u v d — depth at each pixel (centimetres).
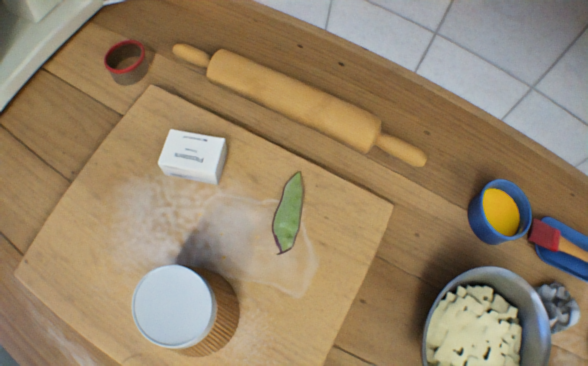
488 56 41.5
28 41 49.5
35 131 48.1
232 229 43.0
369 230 44.6
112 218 41.8
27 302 38.0
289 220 43.4
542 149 47.3
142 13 60.0
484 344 37.4
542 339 35.7
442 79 48.8
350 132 47.7
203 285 29.4
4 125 48.0
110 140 46.2
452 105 49.2
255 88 49.2
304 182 46.4
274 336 38.3
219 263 41.1
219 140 43.6
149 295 28.6
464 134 52.7
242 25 57.1
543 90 40.5
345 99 55.5
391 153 48.9
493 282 40.3
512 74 41.5
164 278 29.4
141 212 42.6
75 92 51.7
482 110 48.8
